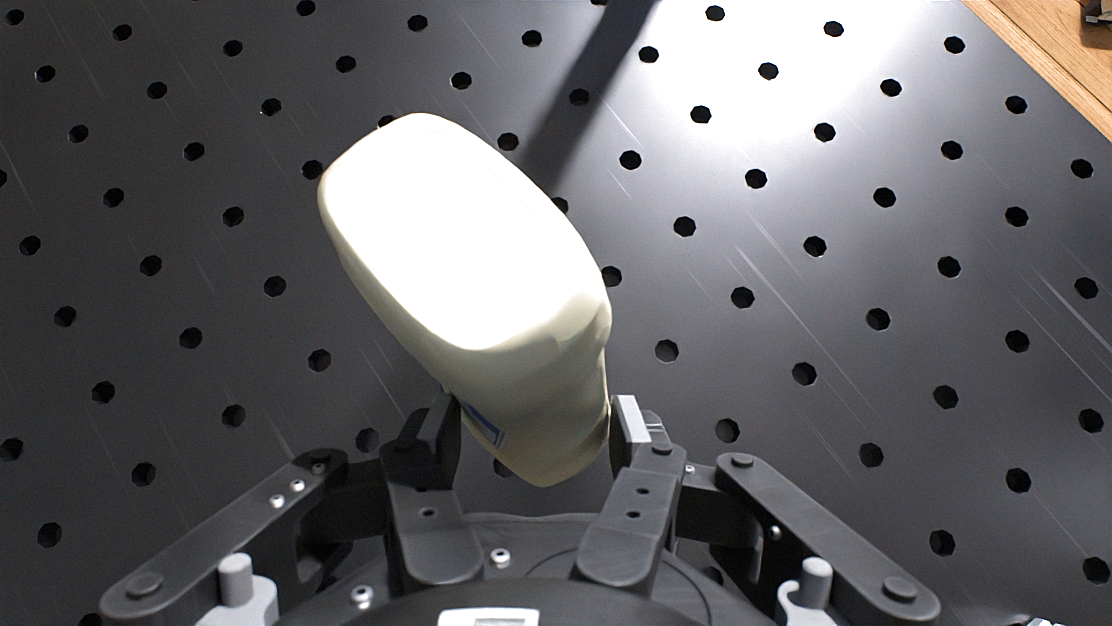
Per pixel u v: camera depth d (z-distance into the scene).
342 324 0.330
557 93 0.365
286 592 0.125
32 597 0.297
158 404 0.320
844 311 0.328
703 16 0.377
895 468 0.306
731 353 0.323
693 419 0.314
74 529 0.305
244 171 0.355
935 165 0.349
